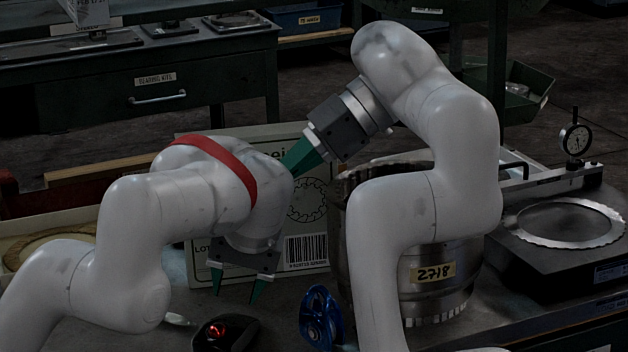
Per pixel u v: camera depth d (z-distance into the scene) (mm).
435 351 1419
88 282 1013
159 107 3068
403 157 2021
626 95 5179
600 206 1684
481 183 1053
